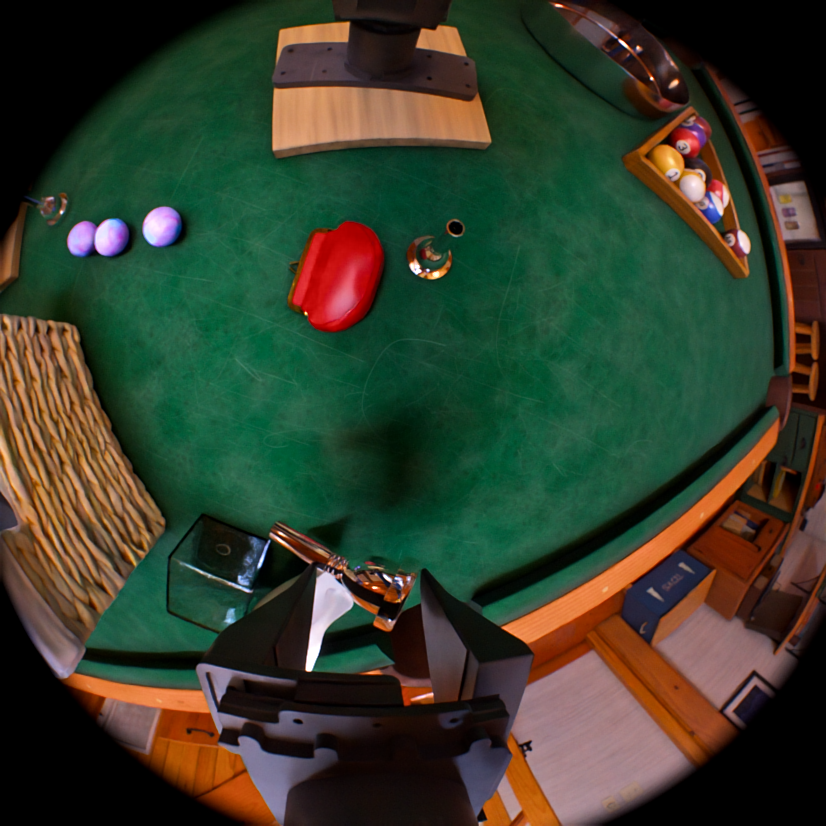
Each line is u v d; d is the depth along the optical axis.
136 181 0.167
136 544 0.190
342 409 0.264
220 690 0.054
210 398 0.235
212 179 0.192
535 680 1.546
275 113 0.176
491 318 0.278
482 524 0.323
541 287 0.283
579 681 1.426
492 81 0.220
